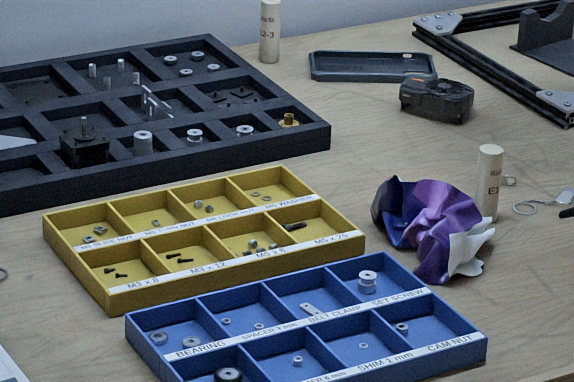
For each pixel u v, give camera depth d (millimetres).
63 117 1674
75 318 1341
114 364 1279
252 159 1620
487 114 1766
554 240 1500
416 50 1938
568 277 1436
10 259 1429
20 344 1301
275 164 1630
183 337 1314
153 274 1408
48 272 1410
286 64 1881
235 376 1246
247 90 1757
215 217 1466
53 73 1773
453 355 1281
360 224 1515
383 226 1513
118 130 1621
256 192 1561
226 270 1383
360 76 1833
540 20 1932
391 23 2021
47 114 1663
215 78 1757
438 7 2088
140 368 1275
